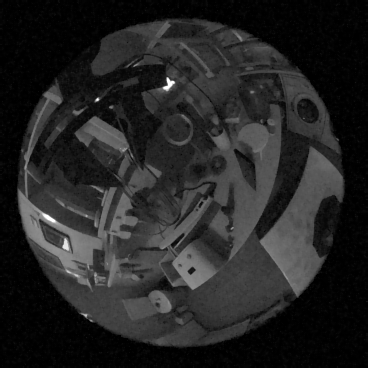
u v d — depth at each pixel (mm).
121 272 414
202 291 630
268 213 644
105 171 87
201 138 536
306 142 346
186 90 362
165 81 51
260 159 244
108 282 210
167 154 455
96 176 65
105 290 395
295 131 469
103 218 192
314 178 85
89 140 136
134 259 530
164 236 423
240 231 224
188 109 419
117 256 217
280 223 165
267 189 210
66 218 129
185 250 247
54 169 138
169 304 410
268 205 673
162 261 689
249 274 465
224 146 350
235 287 458
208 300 498
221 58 295
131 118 55
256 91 164
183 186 476
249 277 443
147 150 393
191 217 323
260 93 162
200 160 443
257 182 242
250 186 256
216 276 673
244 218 233
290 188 377
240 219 241
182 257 238
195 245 246
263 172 235
